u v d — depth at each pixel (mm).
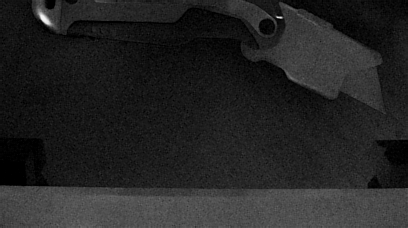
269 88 336
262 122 336
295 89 338
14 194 96
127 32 311
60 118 327
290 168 337
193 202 94
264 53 323
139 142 330
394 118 343
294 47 324
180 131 332
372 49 329
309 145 338
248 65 335
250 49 322
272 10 316
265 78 336
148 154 330
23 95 325
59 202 94
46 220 89
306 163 338
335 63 326
